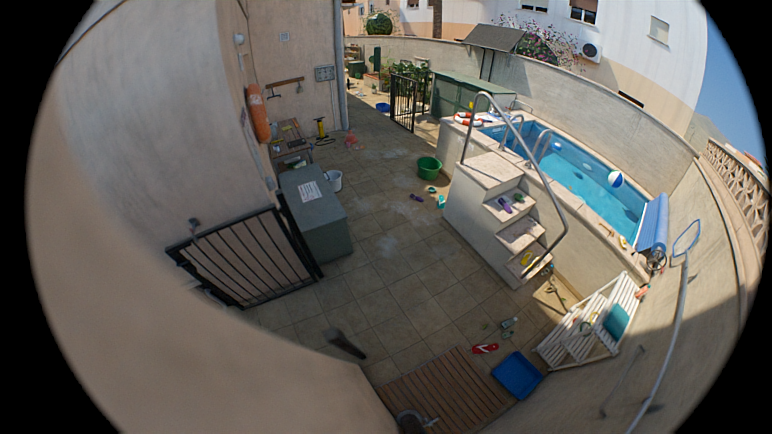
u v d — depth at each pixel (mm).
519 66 3364
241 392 162
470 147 2776
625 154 2298
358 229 2659
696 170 987
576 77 2520
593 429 297
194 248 1200
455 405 1234
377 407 945
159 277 144
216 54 634
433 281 2183
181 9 354
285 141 2577
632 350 625
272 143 2535
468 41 3858
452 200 2534
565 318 1662
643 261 1238
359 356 1357
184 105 690
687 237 778
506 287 2108
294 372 368
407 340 1729
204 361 142
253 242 1486
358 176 3414
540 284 2104
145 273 123
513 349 1602
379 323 1844
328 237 2045
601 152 2697
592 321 1262
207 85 707
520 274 1987
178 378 86
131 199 714
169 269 1139
